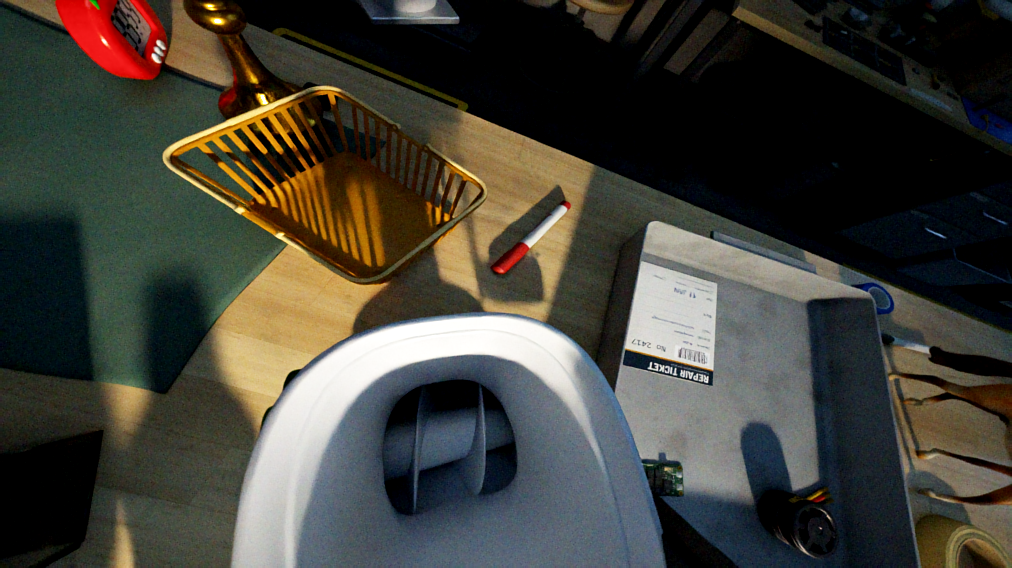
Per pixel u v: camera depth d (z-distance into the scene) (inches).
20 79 10.61
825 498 12.39
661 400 12.14
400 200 12.37
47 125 10.32
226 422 8.85
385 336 2.82
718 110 74.26
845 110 66.66
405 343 3.10
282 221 10.88
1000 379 17.81
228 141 11.62
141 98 11.37
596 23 64.47
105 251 9.50
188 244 10.10
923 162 57.13
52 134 10.26
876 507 11.49
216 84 12.37
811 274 13.89
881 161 64.11
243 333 9.69
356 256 11.18
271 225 7.99
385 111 13.90
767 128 52.19
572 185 15.06
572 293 13.00
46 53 11.08
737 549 10.89
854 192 65.91
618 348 10.57
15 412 7.91
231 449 8.67
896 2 50.04
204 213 10.55
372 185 12.27
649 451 11.33
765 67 63.40
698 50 63.89
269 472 2.29
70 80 10.99
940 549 12.13
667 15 57.99
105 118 10.84
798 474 12.46
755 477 11.98
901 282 73.27
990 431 16.16
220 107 10.64
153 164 10.70
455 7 53.94
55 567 7.20
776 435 12.84
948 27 48.58
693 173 68.70
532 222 13.75
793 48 39.94
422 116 14.31
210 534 8.00
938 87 40.92
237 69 9.48
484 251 12.69
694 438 11.92
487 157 14.40
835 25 40.36
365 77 14.29
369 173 12.36
